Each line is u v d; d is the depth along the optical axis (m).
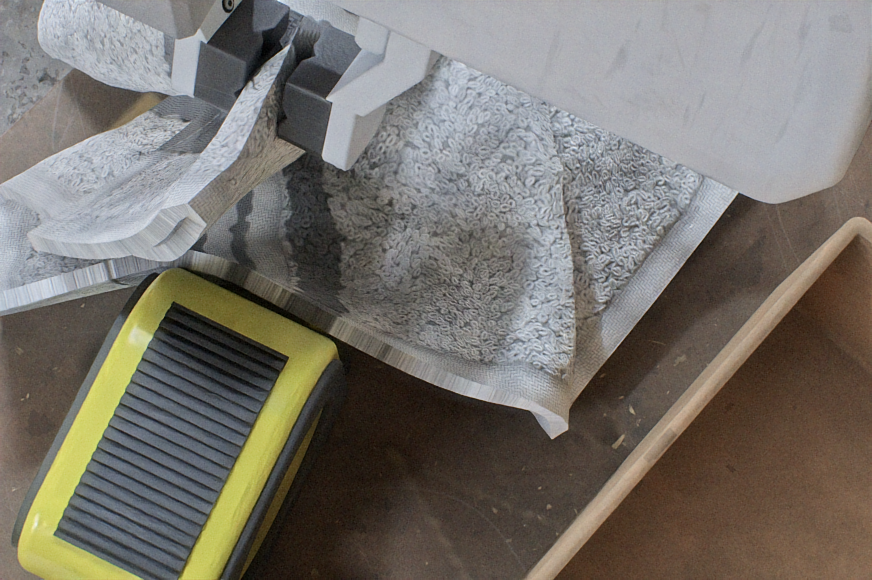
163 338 0.419
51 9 0.488
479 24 0.335
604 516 0.404
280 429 0.417
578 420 0.492
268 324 0.430
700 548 0.483
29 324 0.496
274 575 0.486
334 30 0.388
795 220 0.500
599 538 0.484
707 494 0.485
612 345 0.491
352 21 0.412
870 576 0.482
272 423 0.417
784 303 0.411
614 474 0.470
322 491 0.490
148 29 0.437
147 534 0.412
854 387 0.490
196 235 0.386
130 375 0.419
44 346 0.495
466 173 0.471
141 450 0.415
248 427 0.416
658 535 0.484
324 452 0.491
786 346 0.491
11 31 1.397
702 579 0.482
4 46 1.395
